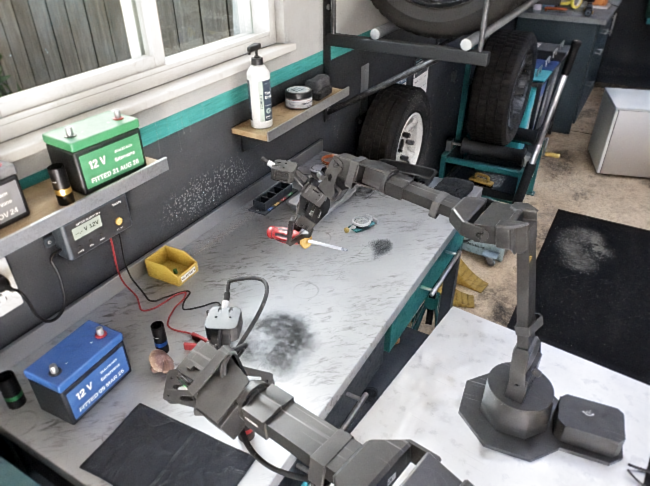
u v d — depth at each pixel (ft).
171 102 4.218
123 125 3.322
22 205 3.000
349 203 5.409
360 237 4.873
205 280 4.346
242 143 5.143
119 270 4.227
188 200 4.707
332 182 3.343
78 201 3.115
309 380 3.446
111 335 3.312
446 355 3.957
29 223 2.986
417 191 3.104
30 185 3.372
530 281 2.946
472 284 8.851
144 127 4.049
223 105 4.769
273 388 1.913
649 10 15.819
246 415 1.843
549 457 3.238
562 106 14.208
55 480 3.444
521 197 8.855
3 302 3.405
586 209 11.051
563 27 13.312
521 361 3.123
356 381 3.917
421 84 8.994
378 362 4.288
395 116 6.554
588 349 7.655
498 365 3.509
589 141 14.055
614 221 10.642
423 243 4.784
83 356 3.163
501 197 10.322
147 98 3.924
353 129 7.220
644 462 3.206
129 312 4.019
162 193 4.405
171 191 4.490
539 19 13.497
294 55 5.521
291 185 5.563
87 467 2.920
